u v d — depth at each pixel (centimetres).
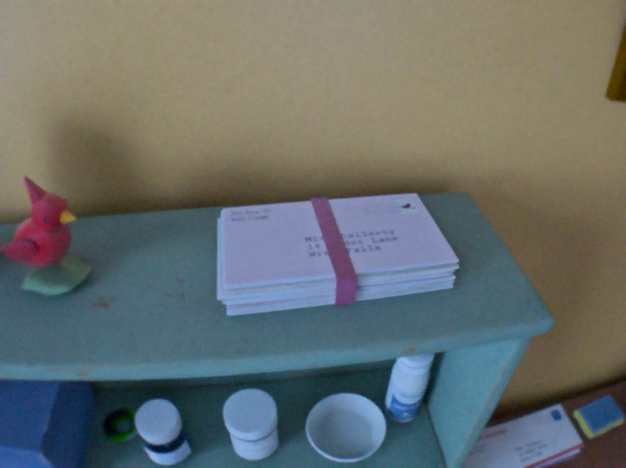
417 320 30.4
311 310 31.1
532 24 37.6
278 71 37.8
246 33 35.4
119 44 34.0
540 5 36.4
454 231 38.8
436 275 31.8
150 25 33.6
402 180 46.3
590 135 45.9
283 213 36.2
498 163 46.6
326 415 52.3
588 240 56.2
